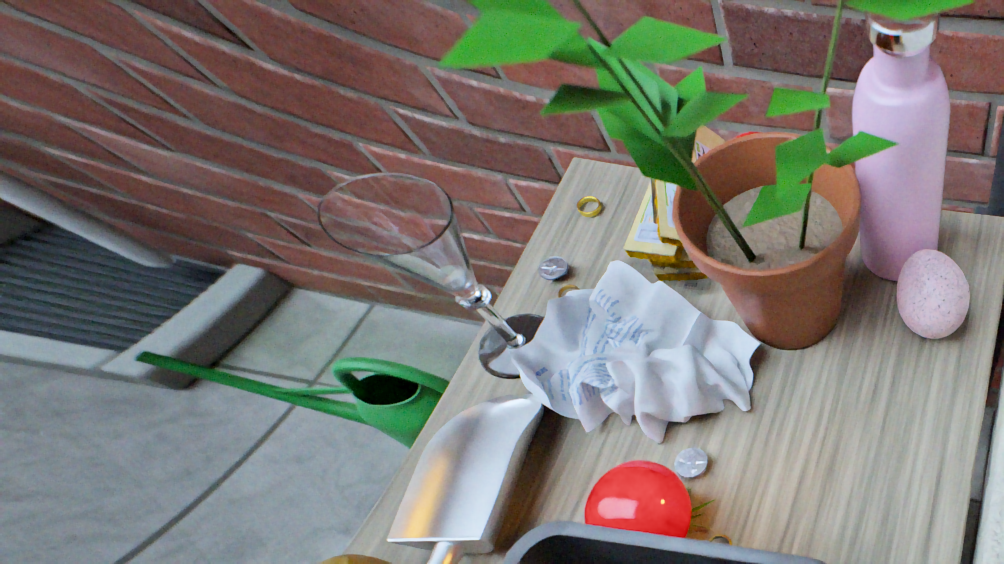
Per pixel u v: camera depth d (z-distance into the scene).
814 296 0.458
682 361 0.463
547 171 1.016
